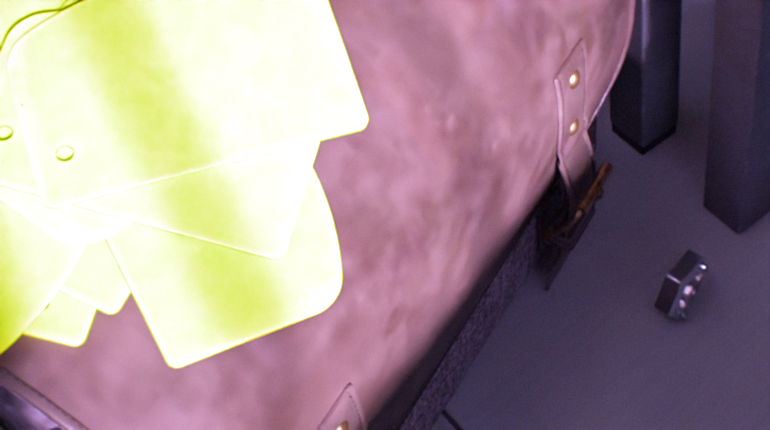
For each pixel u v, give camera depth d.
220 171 0.452
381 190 0.500
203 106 0.458
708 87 0.802
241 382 0.455
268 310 0.439
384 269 0.501
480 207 0.549
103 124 0.451
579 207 0.637
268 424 0.463
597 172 0.650
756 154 0.680
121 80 0.458
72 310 0.434
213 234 0.443
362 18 0.515
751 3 0.598
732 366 0.679
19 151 0.445
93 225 0.441
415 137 0.513
